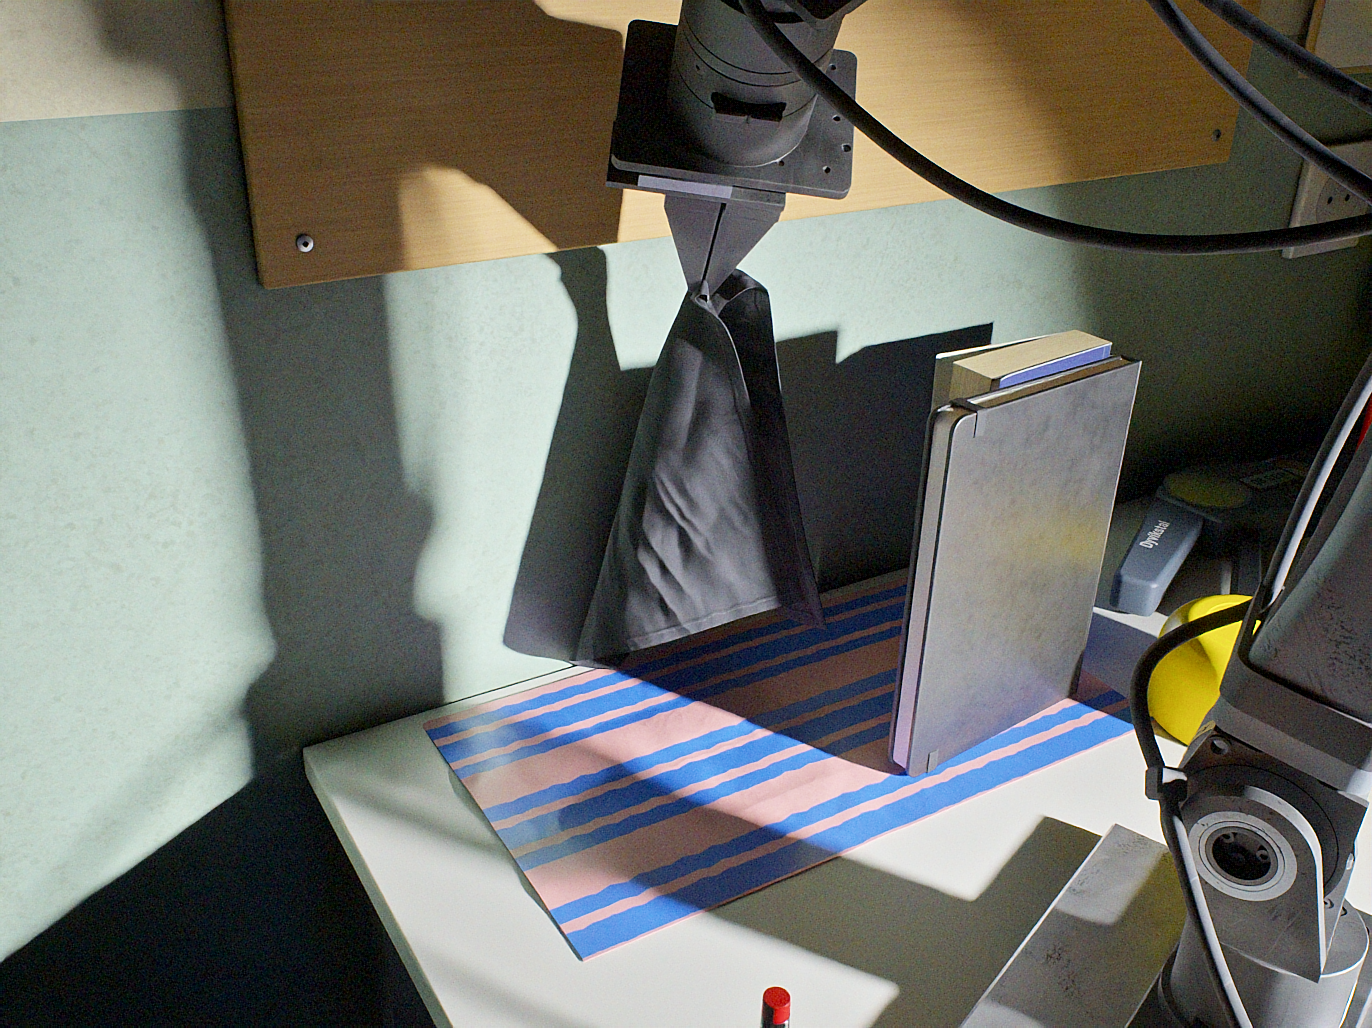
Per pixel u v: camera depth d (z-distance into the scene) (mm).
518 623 761
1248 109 452
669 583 697
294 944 771
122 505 612
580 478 742
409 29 580
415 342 656
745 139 530
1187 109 859
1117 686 787
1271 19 883
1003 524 660
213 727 685
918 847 655
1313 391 1093
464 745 719
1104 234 459
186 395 607
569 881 625
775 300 762
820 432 823
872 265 789
